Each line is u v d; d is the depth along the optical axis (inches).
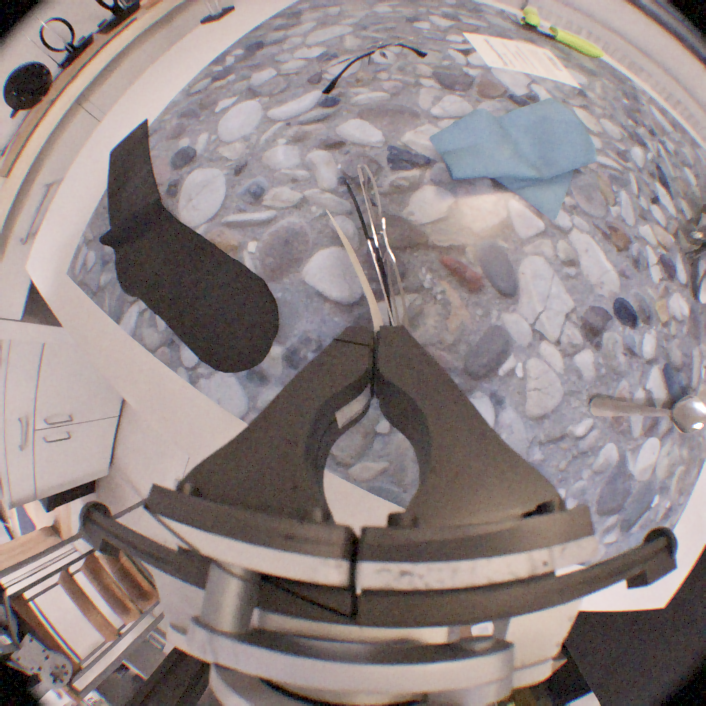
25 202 9.29
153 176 8.59
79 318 8.83
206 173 8.28
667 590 4.87
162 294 8.09
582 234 6.80
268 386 7.62
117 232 7.77
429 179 7.41
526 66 7.11
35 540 35.73
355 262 4.47
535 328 6.92
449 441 2.26
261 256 7.82
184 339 7.90
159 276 8.15
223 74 8.75
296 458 2.26
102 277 8.69
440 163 7.39
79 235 9.21
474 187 7.25
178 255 8.09
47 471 24.13
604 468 6.39
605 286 6.65
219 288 7.81
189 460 40.41
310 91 8.05
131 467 41.95
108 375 8.42
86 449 33.00
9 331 11.89
